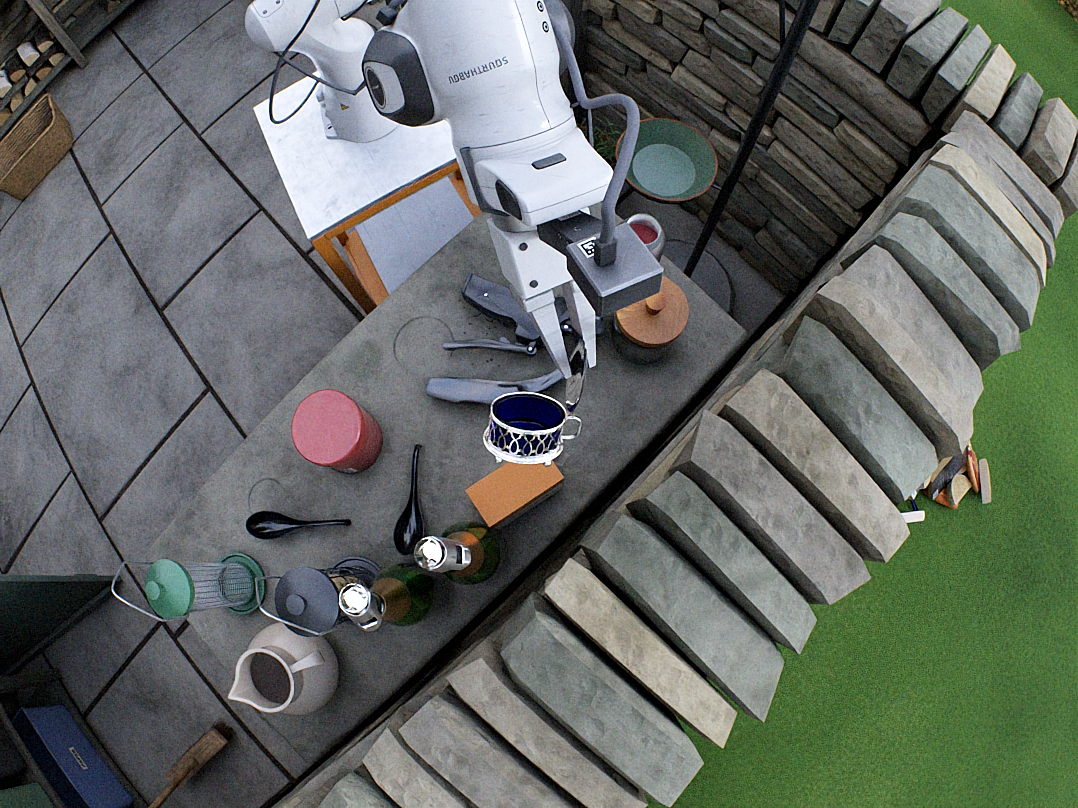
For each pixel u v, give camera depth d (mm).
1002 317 658
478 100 364
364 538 902
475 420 939
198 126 1991
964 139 733
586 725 566
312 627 666
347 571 882
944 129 884
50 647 1566
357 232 1587
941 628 1529
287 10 693
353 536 903
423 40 353
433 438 934
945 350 678
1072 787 1335
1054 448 1637
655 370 952
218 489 918
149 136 1996
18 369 1793
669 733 560
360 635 871
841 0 856
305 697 735
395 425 938
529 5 334
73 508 1679
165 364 1782
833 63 986
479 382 920
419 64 375
